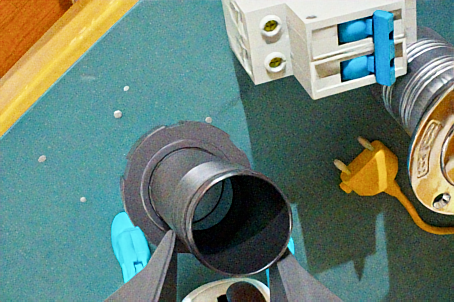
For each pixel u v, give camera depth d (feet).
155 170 0.908
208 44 1.119
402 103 1.128
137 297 0.614
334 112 1.263
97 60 1.079
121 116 1.145
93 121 1.135
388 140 1.336
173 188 0.764
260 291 0.967
